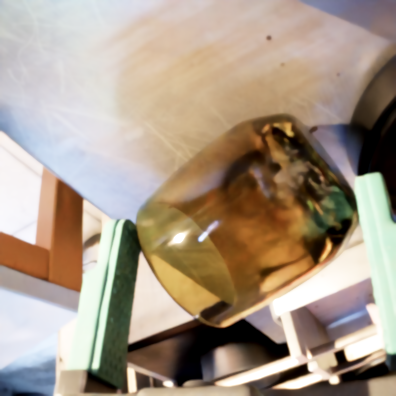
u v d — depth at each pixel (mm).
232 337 583
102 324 166
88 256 1541
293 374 634
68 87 189
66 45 174
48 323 276
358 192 167
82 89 191
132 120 209
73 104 196
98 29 171
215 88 203
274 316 331
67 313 269
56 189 319
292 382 388
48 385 2702
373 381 110
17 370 2453
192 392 103
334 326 430
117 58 183
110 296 173
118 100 199
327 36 189
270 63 196
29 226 1500
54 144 212
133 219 264
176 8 170
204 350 598
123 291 184
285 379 636
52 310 264
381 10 159
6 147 1226
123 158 226
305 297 324
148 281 648
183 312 589
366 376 517
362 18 161
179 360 649
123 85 193
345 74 207
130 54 182
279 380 608
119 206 253
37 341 294
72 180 232
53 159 219
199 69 193
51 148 213
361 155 213
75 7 162
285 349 662
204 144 228
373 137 206
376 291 144
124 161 228
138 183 242
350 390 110
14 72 178
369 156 213
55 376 2592
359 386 110
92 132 210
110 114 204
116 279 181
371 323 413
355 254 321
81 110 200
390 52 200
